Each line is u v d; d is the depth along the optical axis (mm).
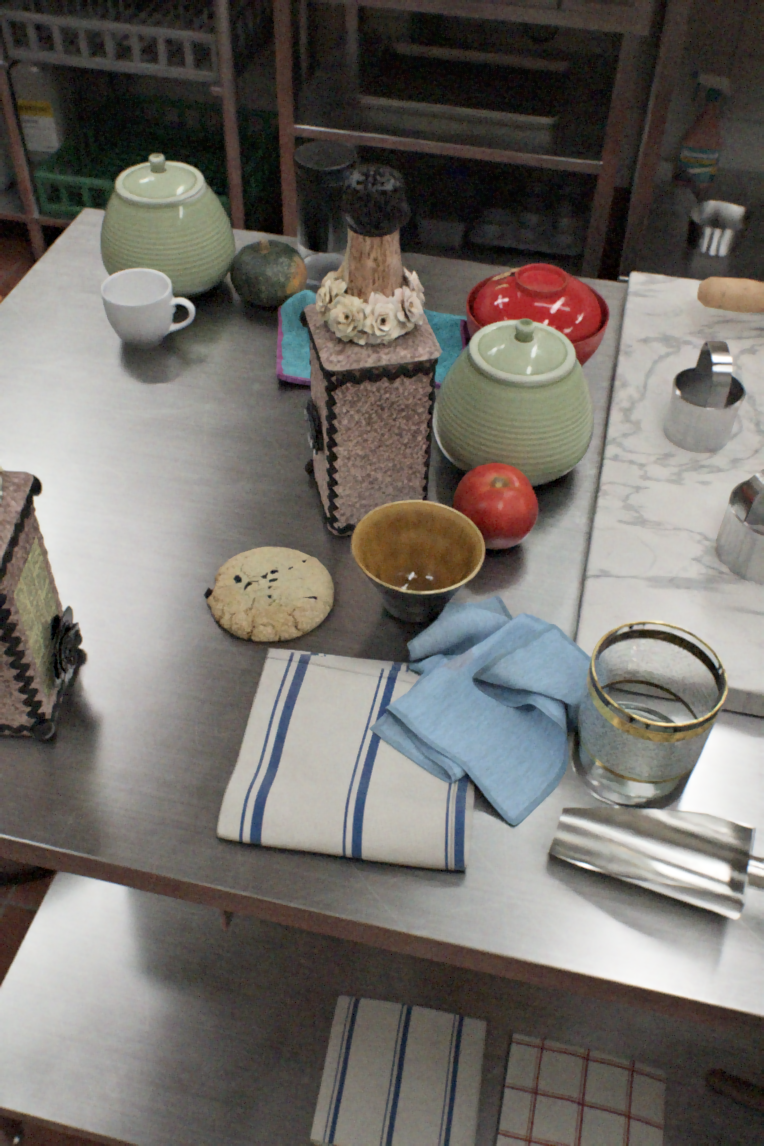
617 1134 1166
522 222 2620
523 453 809
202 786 665
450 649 728
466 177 2790
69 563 795
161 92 3060
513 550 813
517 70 2566
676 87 2730
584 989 604
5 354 976
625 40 2082
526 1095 1192
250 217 2681
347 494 788
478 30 2746
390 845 623
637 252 2372
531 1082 1202
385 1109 1179
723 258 2487
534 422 799
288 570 774
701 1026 1267
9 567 600
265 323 1018
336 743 678
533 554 811
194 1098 1201
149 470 869
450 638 715
